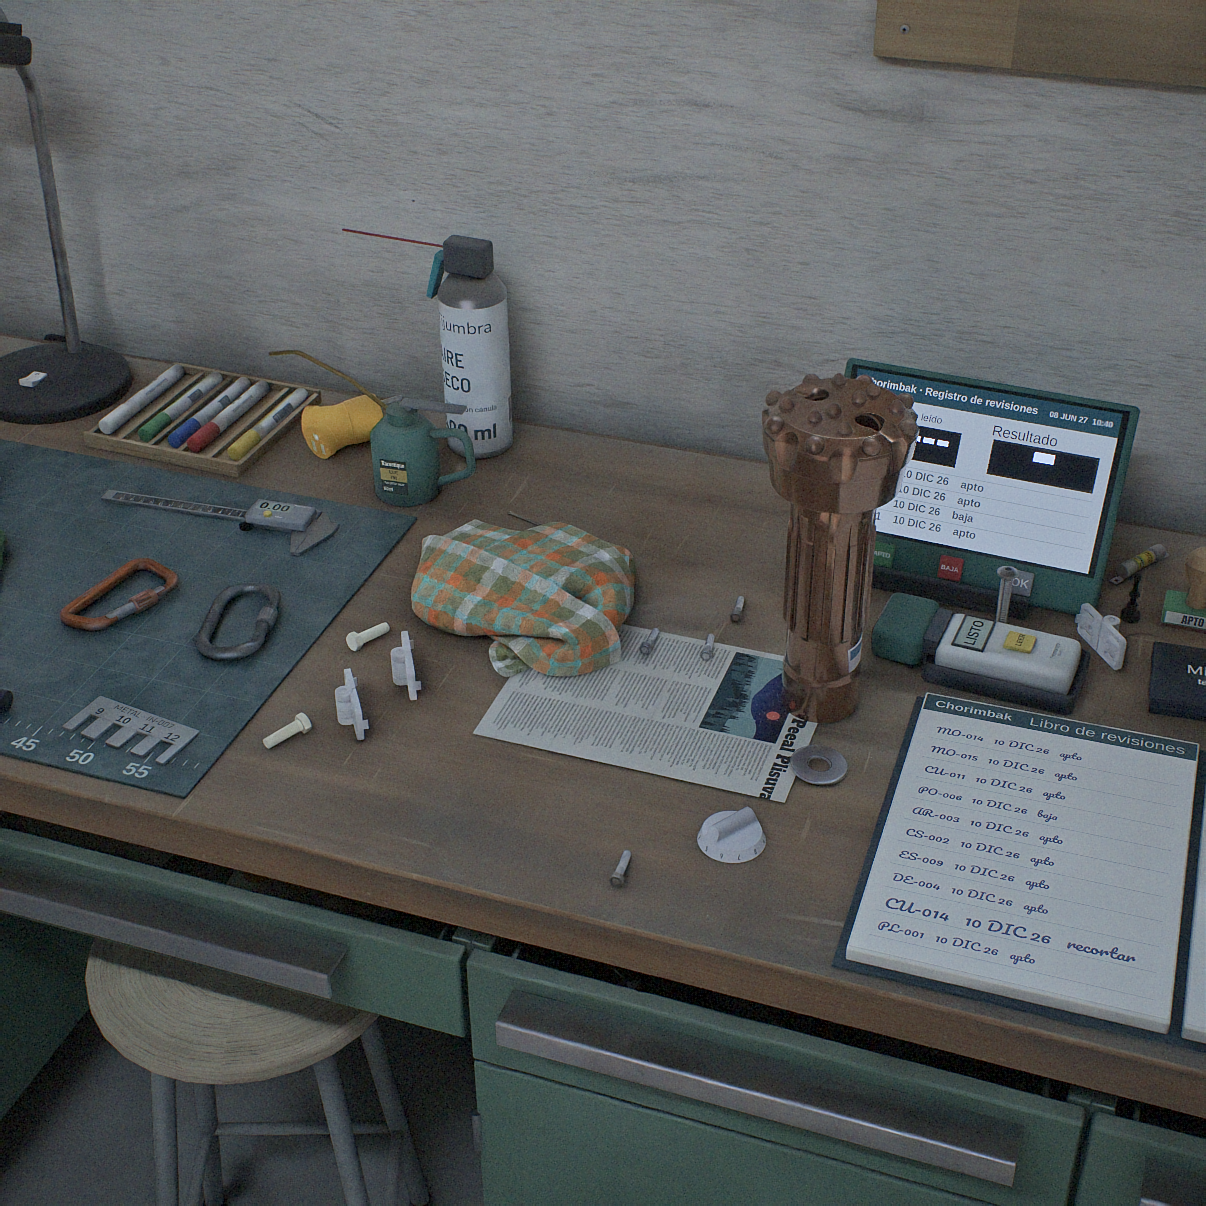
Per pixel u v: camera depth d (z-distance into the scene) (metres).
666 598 1.573
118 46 1.788
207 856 1.356
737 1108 1.271
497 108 1.684
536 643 1.477
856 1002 1.205
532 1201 1.474
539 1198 1.469
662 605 1.564
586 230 1.721
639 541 1.649
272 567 1.614
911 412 1.301
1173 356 1.591
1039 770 1.355
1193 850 1.298
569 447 1.792
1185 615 1.515
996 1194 1.278
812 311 1.686
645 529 1.666
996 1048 1.184
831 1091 1.256
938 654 1.458
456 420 1.756
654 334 1.757
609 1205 1.442
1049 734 1.390
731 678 1.473
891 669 1.485
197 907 1.412
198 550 1.639
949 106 1.539
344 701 1.416
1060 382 1.640
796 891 1.272
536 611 1.486
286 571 1.609
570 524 1.674
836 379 1.324
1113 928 1.220
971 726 1.399
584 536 1.560
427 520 1.683
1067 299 1.596
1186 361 1.590
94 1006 1.662
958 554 1.555
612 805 1.349
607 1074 1.300
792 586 1.367
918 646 1.458
